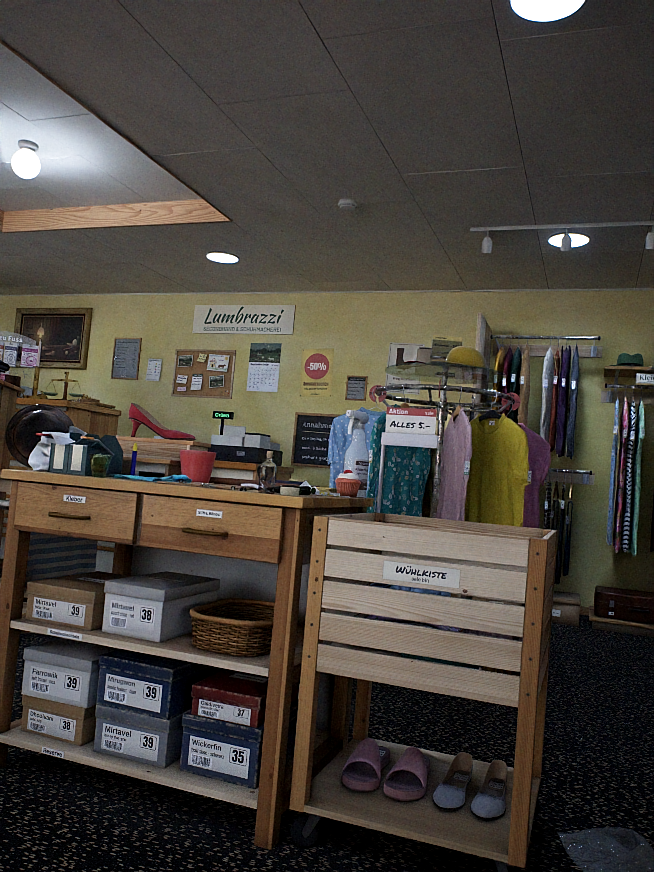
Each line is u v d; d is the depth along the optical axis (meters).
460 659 1.544
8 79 3.429
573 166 3.519
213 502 1.742
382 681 1.597
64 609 1.926
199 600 2.005
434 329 5.931
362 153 3.572
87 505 1.864
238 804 1.676
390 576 1.610
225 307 6.587
